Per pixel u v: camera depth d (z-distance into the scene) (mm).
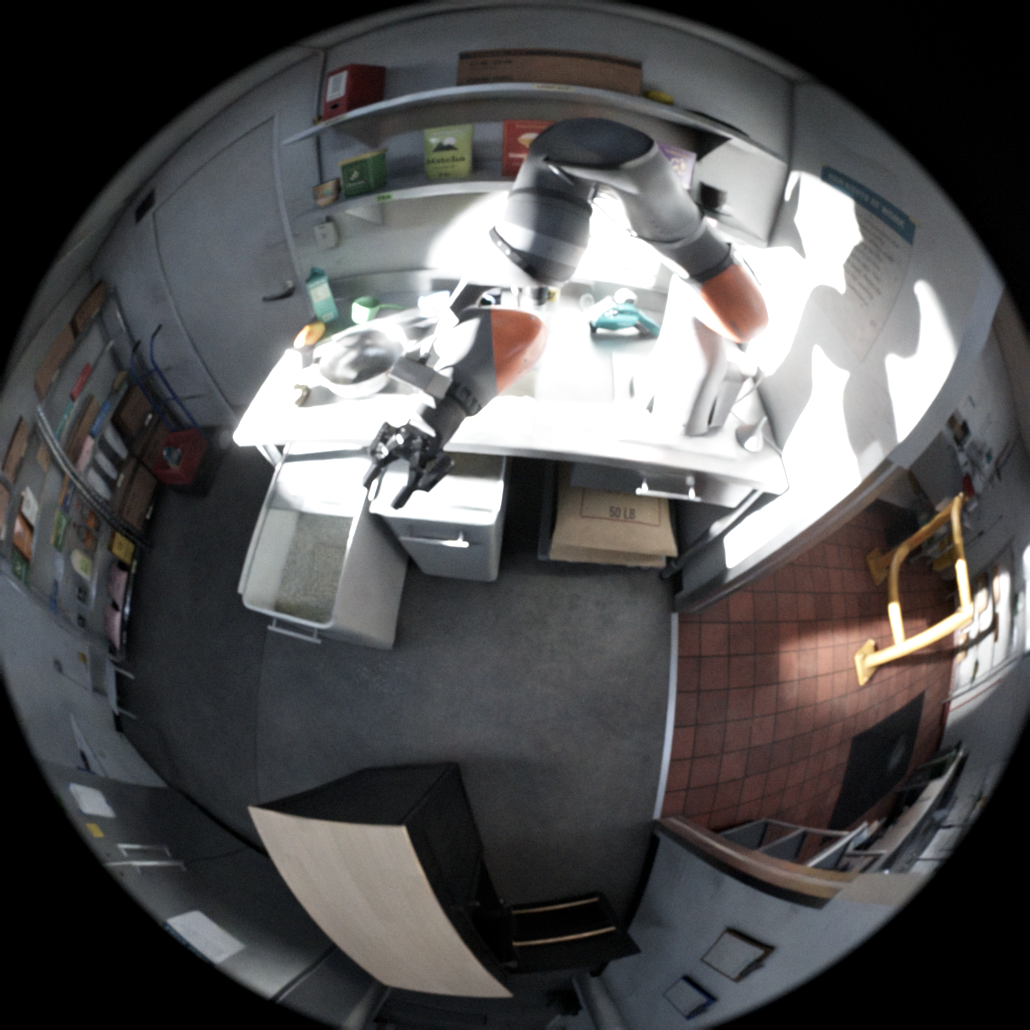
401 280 1071
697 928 403
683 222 374
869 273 315
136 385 1169
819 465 702
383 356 936
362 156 447
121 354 937
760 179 469
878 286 307
